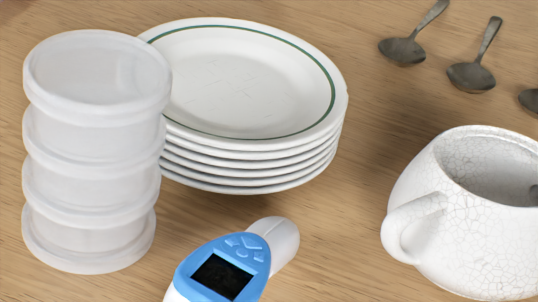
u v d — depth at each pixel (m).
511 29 0.984
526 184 0.716
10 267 0.619
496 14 1.005
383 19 0.959
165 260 0.646
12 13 0.860
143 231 0.665
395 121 0.819
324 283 0.652
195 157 0.670
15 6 0.870
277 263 0.595
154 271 0.636
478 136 0.694
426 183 0.639
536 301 0.671
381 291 0.655
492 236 0.614
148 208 0.684
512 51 0.948
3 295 0.600
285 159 0.683
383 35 0.933
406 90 0.861
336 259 0.673
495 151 0.709
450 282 0.632
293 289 0.643
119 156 0.725
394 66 0.890
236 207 0.700
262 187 0.692
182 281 0.521
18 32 0.837
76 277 0.621
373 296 0.650
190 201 0.697
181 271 0.527
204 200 0.700
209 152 0.666
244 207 0.701
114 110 0.727
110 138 0.740
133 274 0.631
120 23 0.875
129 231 0.662
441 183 0.629
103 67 0.815
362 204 0.725
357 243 0.689
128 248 0.649
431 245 0.631
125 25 0.874
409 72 0.886
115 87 0.724
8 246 0.633
